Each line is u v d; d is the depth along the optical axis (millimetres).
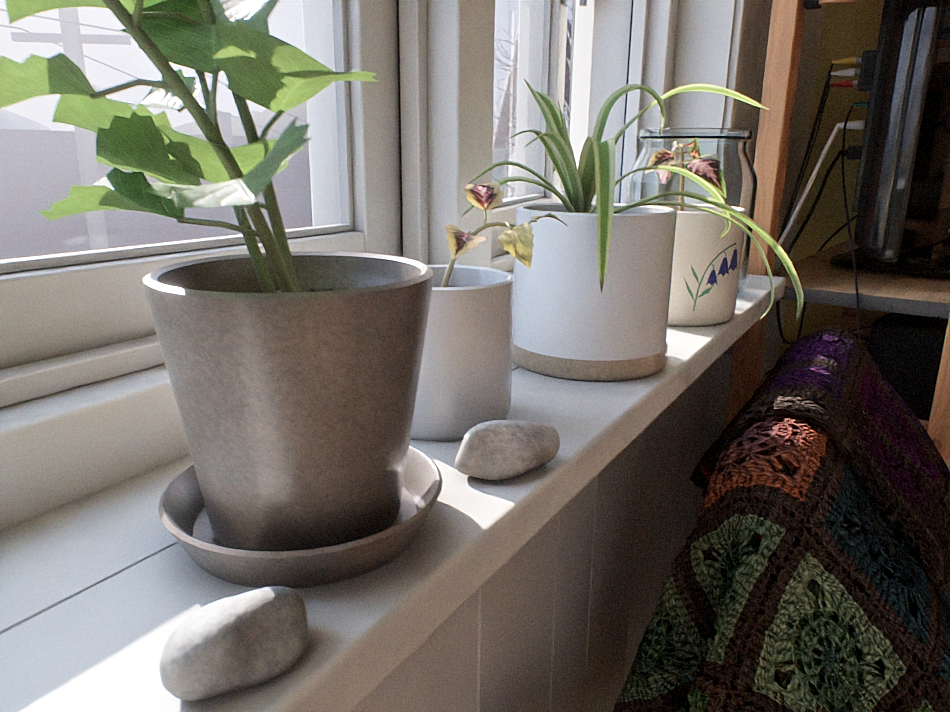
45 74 210
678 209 807
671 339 672
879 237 1020
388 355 275
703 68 1022
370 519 299
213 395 263
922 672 524
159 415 386
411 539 306
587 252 519
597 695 915
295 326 250
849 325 1676
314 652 246
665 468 1047
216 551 270
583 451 420
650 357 552
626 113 1042
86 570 293
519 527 355
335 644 250
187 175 287
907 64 960
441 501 354
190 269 317
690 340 670
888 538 565
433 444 423
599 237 494
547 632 728
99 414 356
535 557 672
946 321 1048
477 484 372
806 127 1738
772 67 992
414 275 322
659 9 1001
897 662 526
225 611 229
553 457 392
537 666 718
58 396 363
